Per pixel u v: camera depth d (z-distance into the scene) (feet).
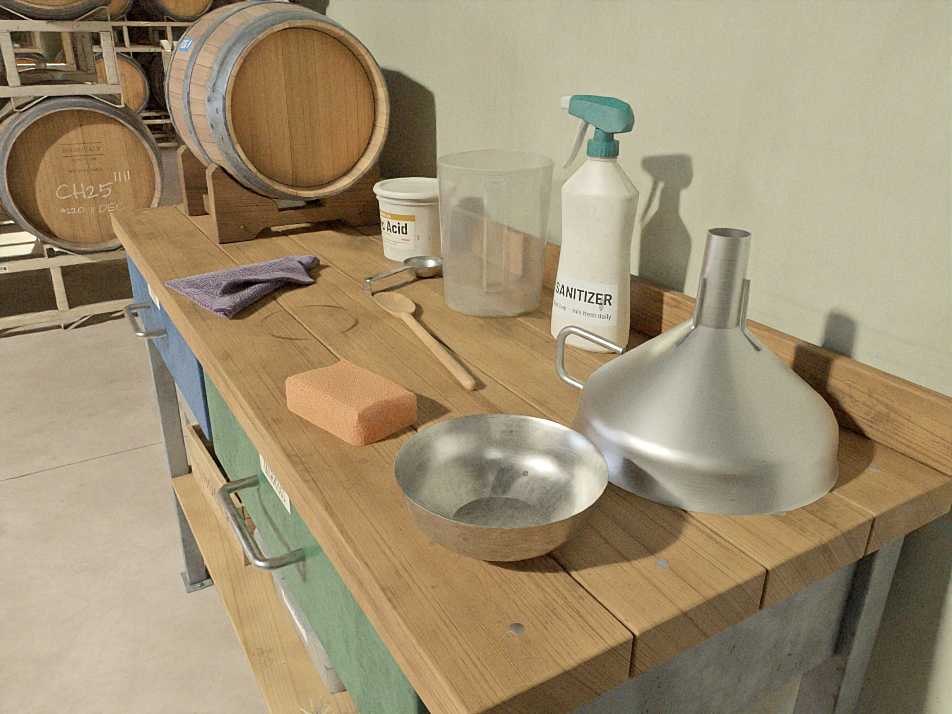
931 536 2.238
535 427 1.952
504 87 3.645
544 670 1.419
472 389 2.489
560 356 2.439
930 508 2.042
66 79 11.659
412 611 1.559
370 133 4.170
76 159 9.907
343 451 2.139
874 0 2.073
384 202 3.783
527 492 1.917
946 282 2.057
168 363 4.003
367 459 2.101
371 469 2.054
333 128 4.038
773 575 1.718
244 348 2.809
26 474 7.281
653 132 2.871
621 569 1.686
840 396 2.283
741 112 2.514
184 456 5.448
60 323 10.924
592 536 1.794
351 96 4.028
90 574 5.974
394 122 4.731
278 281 3.405
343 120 4.051
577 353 2.797
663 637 1.567
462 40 3.880
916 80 2.020
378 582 1.639
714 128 2.622
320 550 2.053
